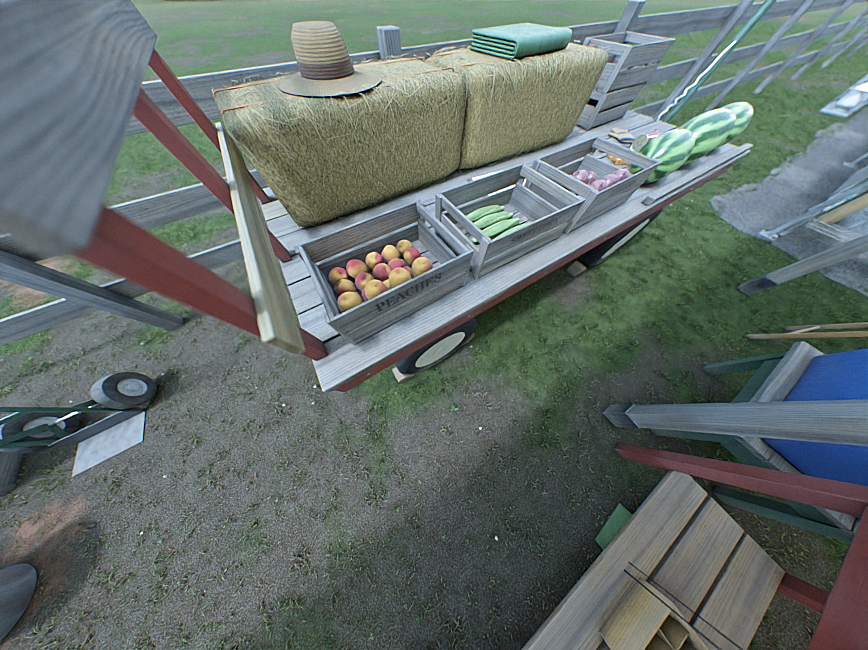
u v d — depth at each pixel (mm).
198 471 1086
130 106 281
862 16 3927
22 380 1336
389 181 848
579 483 1066
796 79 4691
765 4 1071
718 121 906
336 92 597
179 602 871
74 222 146
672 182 1009
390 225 661
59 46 218
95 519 1001
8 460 1087
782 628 834
